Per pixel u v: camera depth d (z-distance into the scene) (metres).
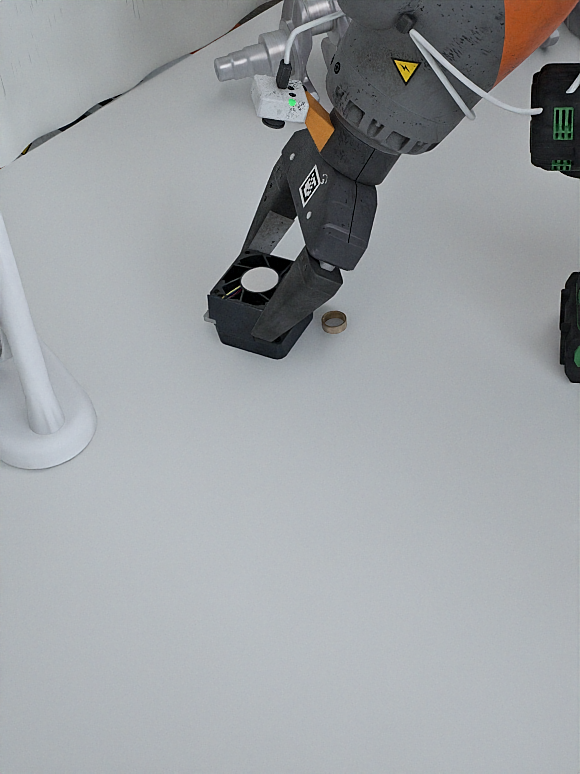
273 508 1.087
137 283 1.277
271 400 1.164
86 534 1.086
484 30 0.997
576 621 0.994
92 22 1.416
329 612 1.018
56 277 1.292
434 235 1.285
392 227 1.297
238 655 1.000
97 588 1.051
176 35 1.499
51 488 1.121
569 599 1.007
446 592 1.020
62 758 0.957
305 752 0.944
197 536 1.075
